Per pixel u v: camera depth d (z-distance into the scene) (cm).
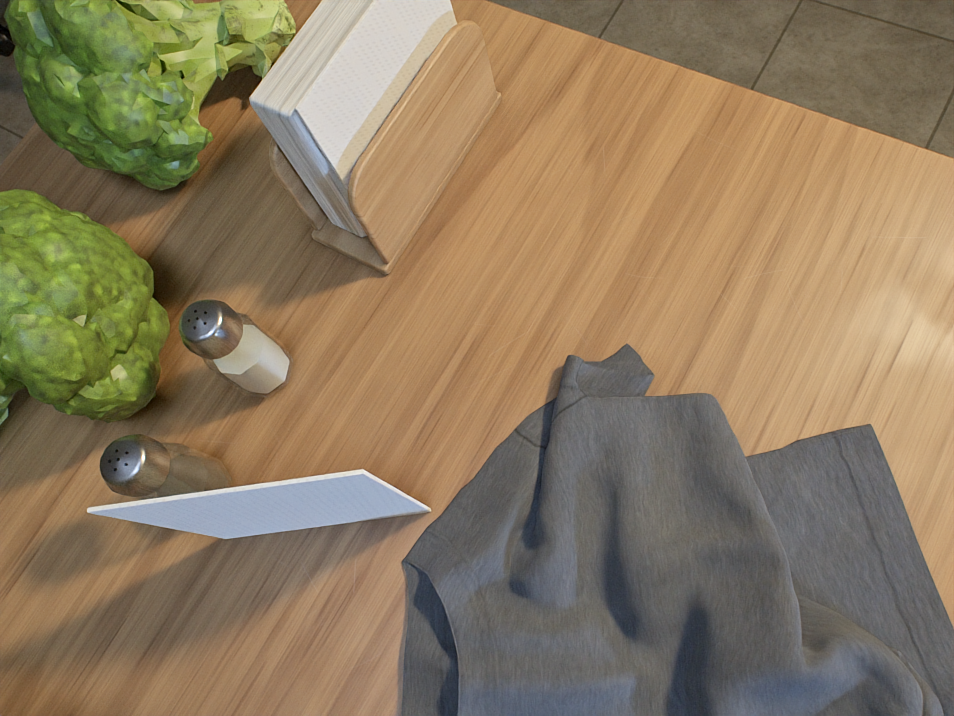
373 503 37.8
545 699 36.8
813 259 44.0
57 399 39.4
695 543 37.5
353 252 48.2
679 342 43.6
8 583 45.1
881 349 41.6
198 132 47.5
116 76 42.7
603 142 48.9
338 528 43.1
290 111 36.9
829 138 46.5
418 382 45.3
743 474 38.8
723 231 45.5
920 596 37.0
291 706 40.2
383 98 41.8
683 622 37.5
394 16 39.6
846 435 40.2
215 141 54.1
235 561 43.4
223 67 49.1
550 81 51.2
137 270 43.2
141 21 45.5
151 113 44.3
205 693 41.1
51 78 42.7
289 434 45.5
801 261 44.1
